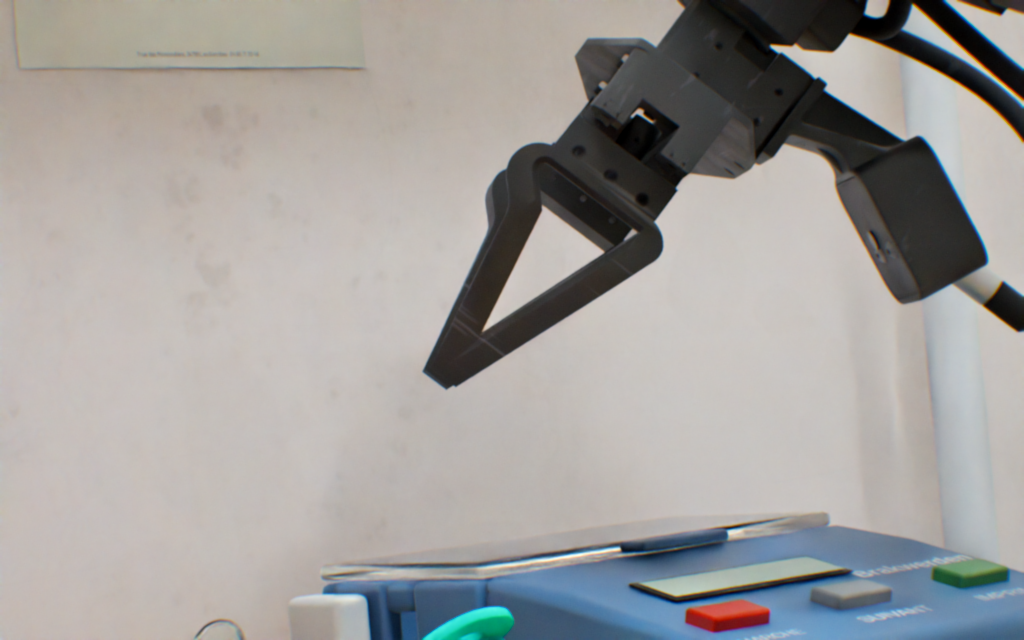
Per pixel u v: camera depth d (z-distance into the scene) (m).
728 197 1.246
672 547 0.995
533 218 0.930
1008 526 1.346
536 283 1.174
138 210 1.055
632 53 0.910
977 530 1.225
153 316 1.056
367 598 0.994
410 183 1.136
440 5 1.152
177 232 1.065
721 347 1.237
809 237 1.276
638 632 0.899
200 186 1.073
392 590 0.984
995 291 0.986
